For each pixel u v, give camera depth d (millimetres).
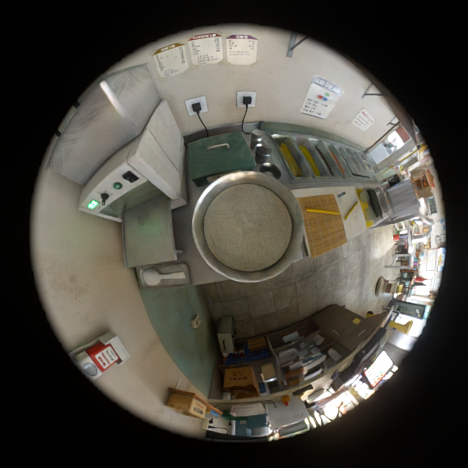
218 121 397
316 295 1176
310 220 399
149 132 152
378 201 403
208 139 394
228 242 321
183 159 402
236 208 338
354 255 1241
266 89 233
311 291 1185
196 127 399
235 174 314
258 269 320
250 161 377
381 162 643
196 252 404
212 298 1176
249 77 174
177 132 329
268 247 319
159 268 391
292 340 983
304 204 407
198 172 370
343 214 409
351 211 401
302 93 221
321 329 779
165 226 320
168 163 263
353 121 267
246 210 345
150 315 373
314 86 157
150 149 169
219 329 888
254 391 404
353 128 326
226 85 208
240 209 338
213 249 325
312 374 422
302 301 1169
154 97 126
